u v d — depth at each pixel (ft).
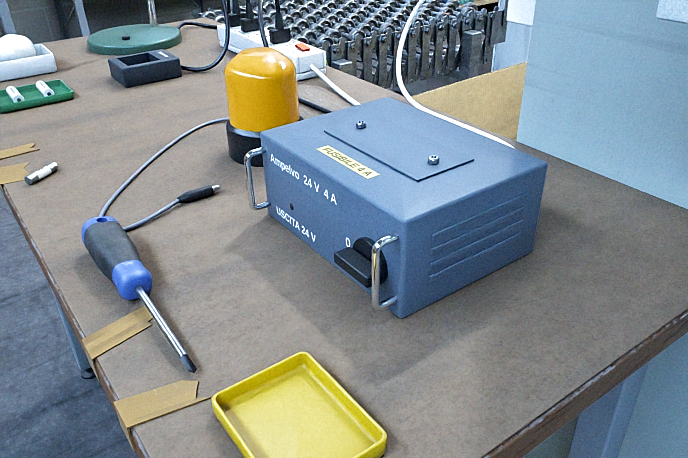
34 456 4.101
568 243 1.733
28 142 2.441
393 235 1.342
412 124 1.788
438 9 5.506
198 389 1.282
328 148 1.650
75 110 2.747
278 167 1.733
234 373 1.320
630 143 1.980
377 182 1.474
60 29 10.704
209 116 2.651
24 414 4.415
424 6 5.380
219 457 1.135
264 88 2.073
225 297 1.550
